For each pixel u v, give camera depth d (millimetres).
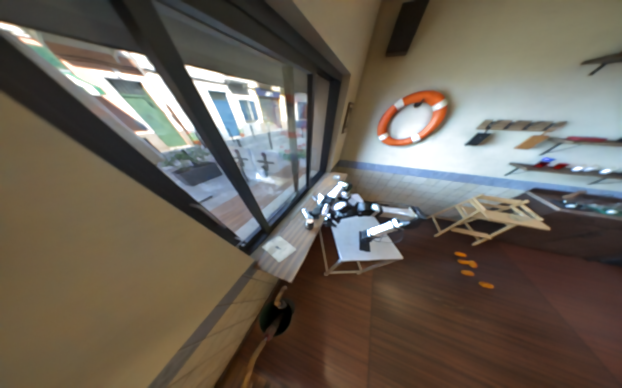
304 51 501
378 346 1019
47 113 152
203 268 378
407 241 1844
